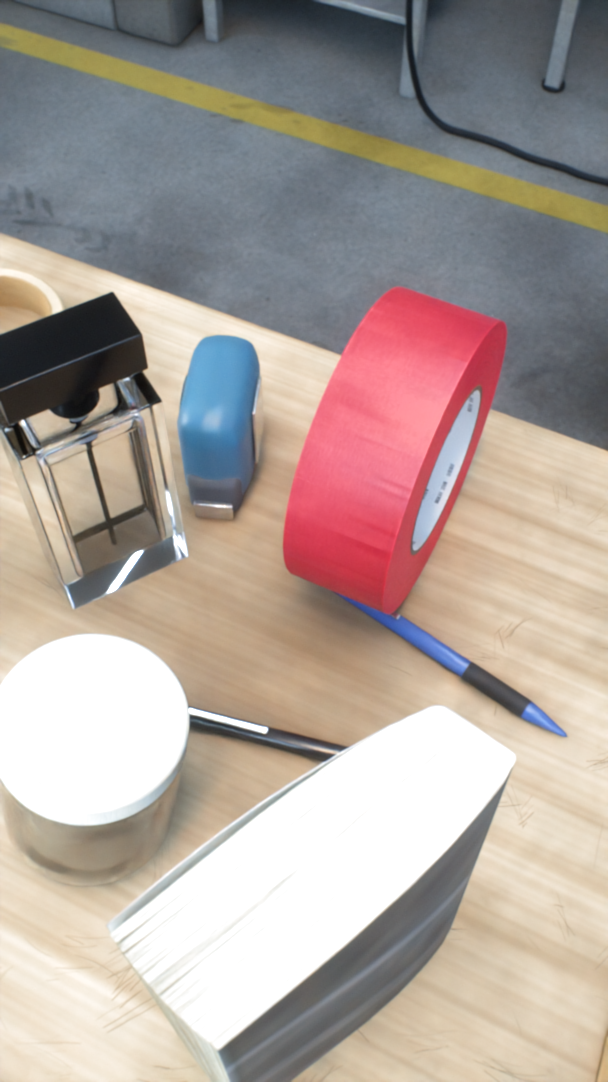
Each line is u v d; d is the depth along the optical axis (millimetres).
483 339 431
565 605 521
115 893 443
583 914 439
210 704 491
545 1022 416
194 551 538
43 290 608
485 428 583
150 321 628
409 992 422
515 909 440
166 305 636
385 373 419
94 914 439
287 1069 372
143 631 512
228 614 518
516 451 574
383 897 272
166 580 528
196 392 510
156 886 275
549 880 447
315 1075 406
